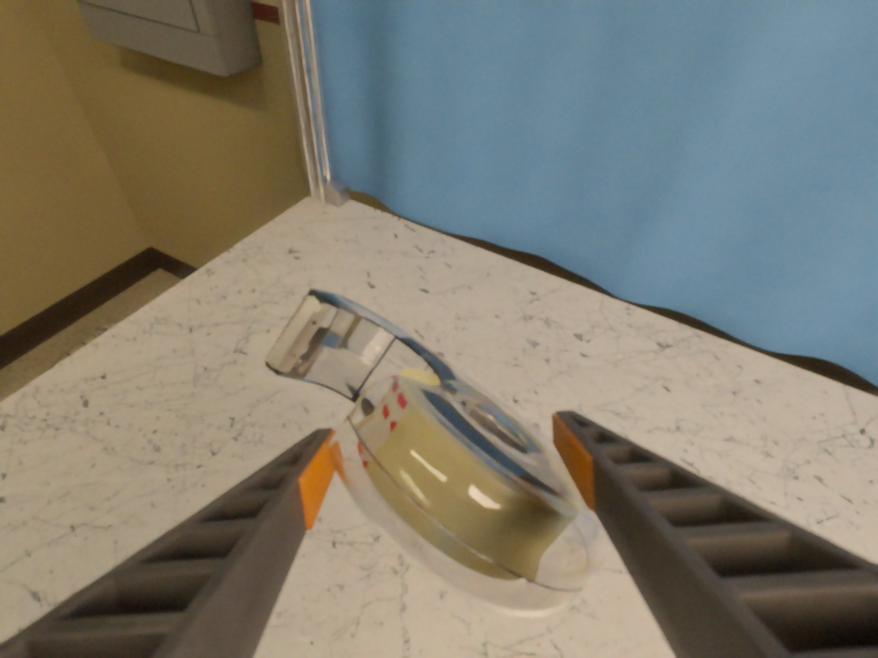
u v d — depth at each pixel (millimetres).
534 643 311
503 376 469
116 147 1446
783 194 422
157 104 1210
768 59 364
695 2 367
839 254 422
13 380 1448
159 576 56
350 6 522
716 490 64
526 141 513
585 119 472
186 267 1741
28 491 362
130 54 1137
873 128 359
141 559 60
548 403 449
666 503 63
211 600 51
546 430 428
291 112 1003
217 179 1294
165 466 382
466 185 580
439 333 505
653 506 62
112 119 1357
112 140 1432
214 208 1397
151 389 434
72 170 1442
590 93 454
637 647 313
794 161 403
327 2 527
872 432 447
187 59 903
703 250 491
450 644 308
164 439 399
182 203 1469
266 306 518
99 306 1687
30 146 1320
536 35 442
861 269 425
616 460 82
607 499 74
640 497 64
